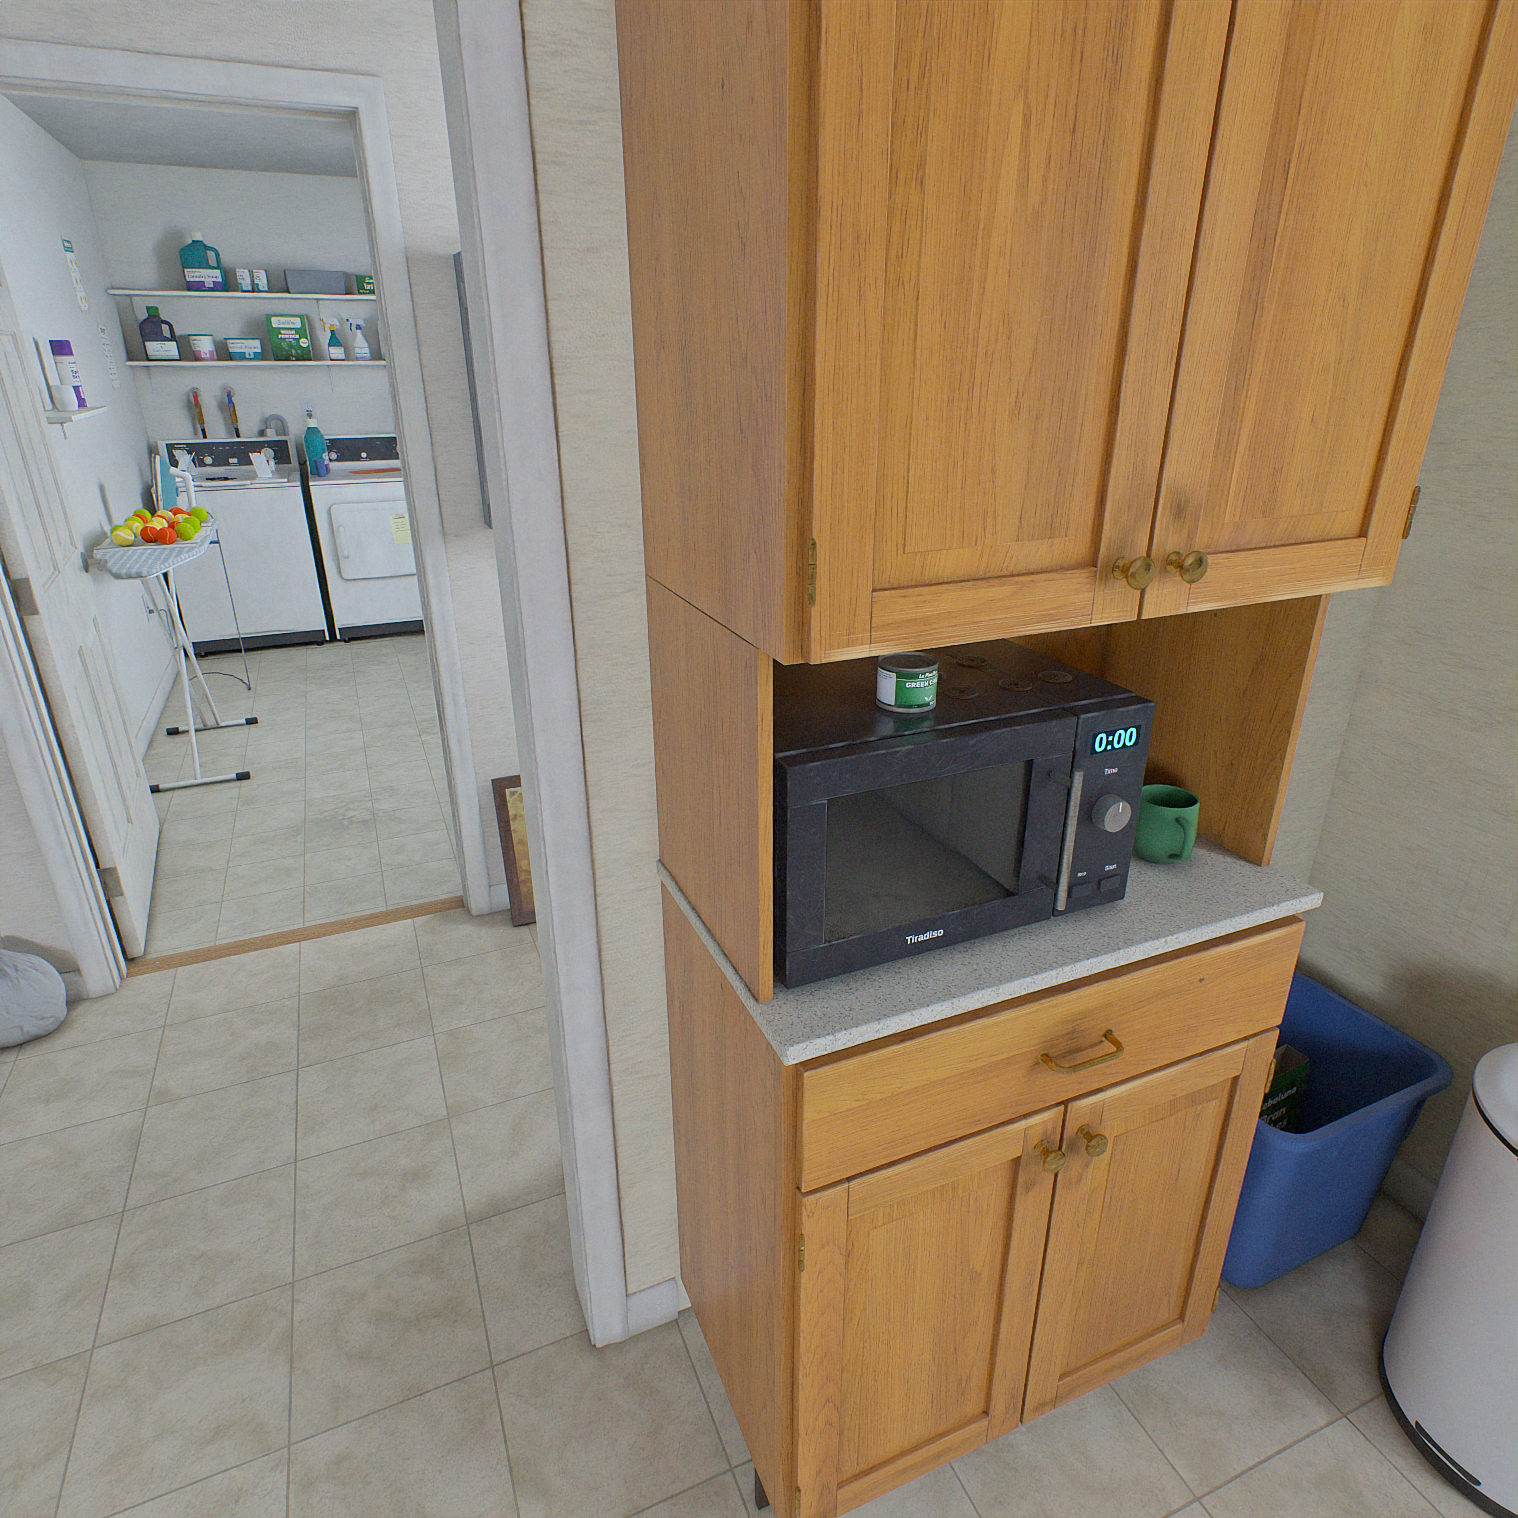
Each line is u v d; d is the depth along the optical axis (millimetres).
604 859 1322
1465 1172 1381
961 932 1122
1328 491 1007
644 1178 1558
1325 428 974
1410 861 1791
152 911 2920
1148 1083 1257
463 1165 2005
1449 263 960
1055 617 922
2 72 1871
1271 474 967
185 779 3816
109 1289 1751
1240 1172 1430
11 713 2240
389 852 3253
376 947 2736
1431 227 946
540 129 992
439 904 2935
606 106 1008
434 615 2534
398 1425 1526
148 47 1944
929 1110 1104
